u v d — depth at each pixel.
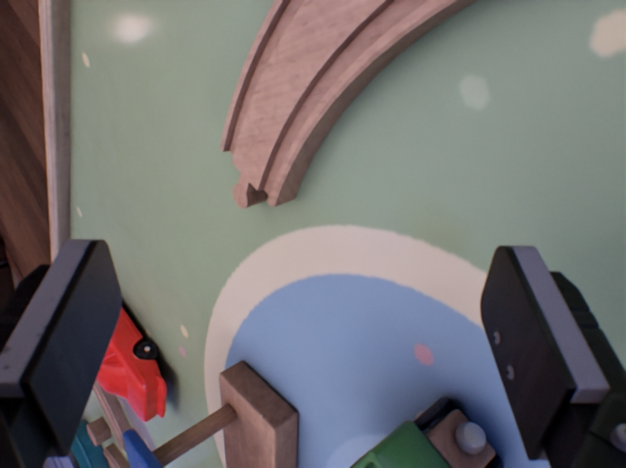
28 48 2.116
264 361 0.295
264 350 0.290
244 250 0.269
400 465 0.161
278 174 0.204
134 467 0.274
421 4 0.137
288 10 0.174
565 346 0.088
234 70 0.224
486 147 0.147
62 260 0.102
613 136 0.122
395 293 0.195
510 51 0.133
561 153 0.132
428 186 0.167
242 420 0.299
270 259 0.253
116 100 0.327
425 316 0.188
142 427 0.566
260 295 0.273
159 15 0.255
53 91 0.376
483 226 0.157
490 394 0.177
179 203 0.309
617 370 0.089
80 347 0.098
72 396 0.095
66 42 0.351
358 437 0.248
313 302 0.238
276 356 0.282
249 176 0.220
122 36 0.292
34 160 2.643
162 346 0.422
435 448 0.170
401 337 0.201
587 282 0.138
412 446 0.166
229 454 0.335
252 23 0.205
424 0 0.136
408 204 0.176
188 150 0.279
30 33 2.035
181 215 0.312
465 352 0.179
